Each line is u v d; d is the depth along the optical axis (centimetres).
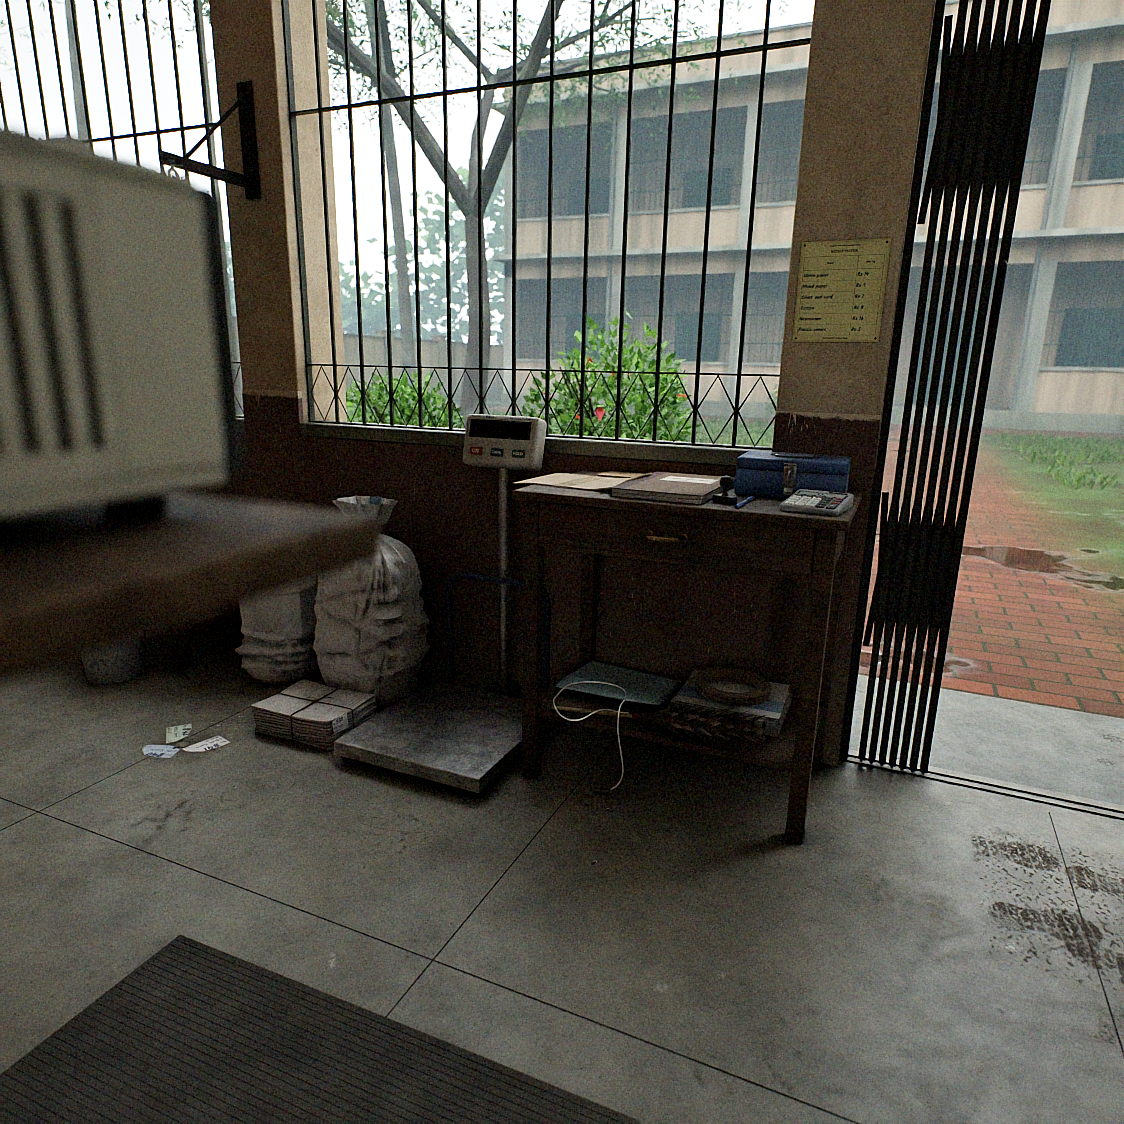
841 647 203.0
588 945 143.4
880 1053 122.3
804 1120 111.1
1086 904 158.1
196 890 156.2
